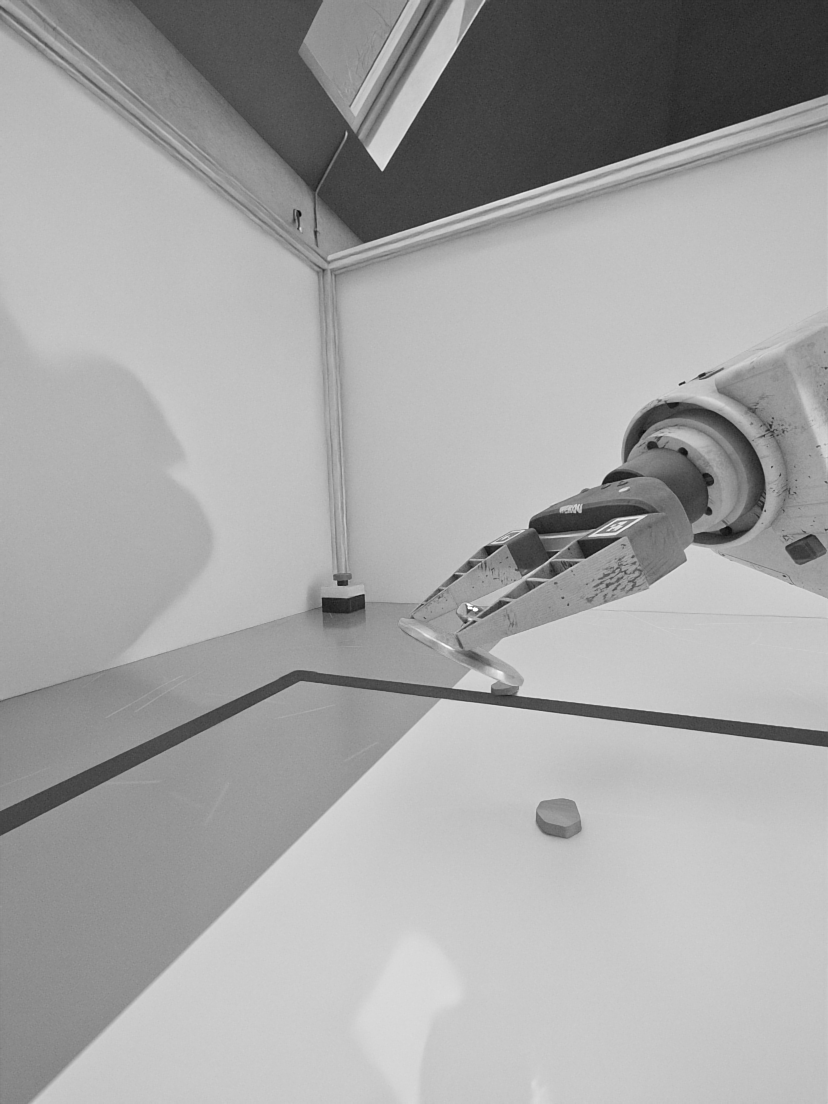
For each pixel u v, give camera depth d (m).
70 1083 0.153
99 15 1.309
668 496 0.208
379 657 0.638
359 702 0.477
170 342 0.724
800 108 0.710
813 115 0.705
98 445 0.623
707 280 0.799
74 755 0.385
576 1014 0.168
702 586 0.836
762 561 0.349
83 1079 0.154
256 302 0.894
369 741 0.389
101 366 0.628
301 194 2.121
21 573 0.543
